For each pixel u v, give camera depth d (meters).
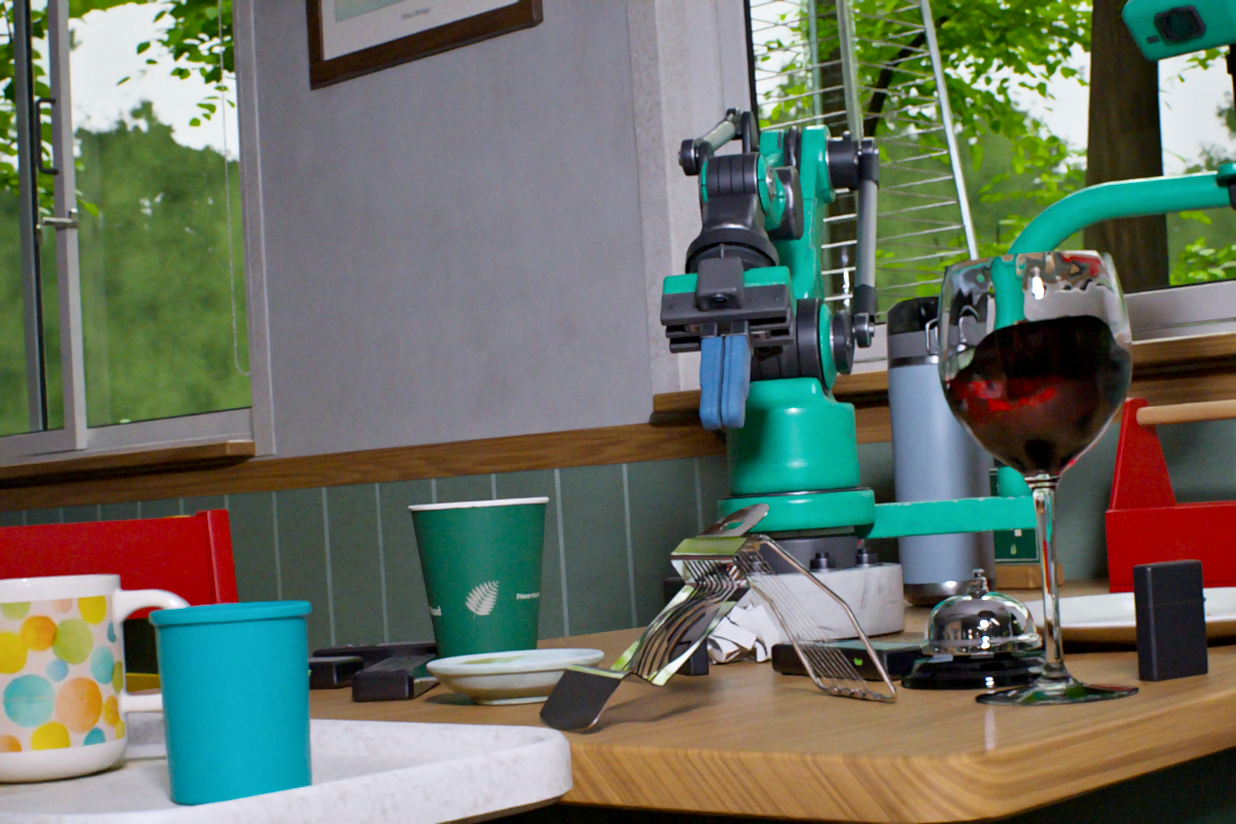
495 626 1.286
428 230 2.690
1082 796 0.925
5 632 0.876
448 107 2.661
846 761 0.804
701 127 2.437
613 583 2.471
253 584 2.949
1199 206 1.412
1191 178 1.411
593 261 2.491
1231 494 1.927
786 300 1.234
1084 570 2.036
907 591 1.719
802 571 0.961
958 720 0.893
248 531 2.955
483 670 1.075
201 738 0.787
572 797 0.904
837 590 1.399
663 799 0.868
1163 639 0.995
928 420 1.703
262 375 2.924
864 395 2.228
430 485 2.688
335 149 2.817
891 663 1.087
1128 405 1.761
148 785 0.865
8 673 0.875
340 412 2.817
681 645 0.956
